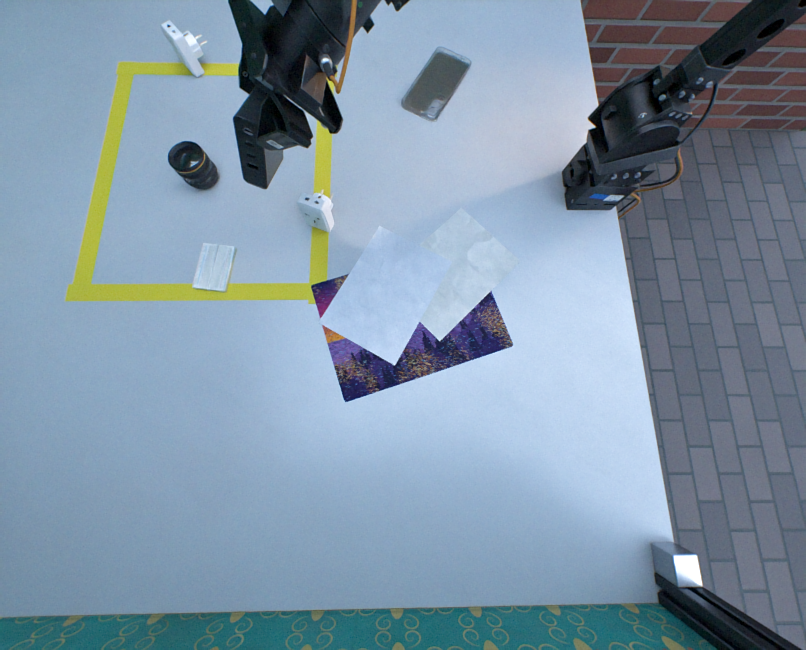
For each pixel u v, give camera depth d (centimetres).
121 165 56.0
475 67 62.1
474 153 58.0
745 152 154.0
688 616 39.0
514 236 54.6
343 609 42.6
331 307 51.1
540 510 45.5
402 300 51.6
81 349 49.0
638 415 48.6
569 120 59.9
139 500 44.7
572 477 46.5
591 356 50.4
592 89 61.6
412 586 43.2
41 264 51.8
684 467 122.7
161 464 45.8
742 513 119.6
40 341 49.2
